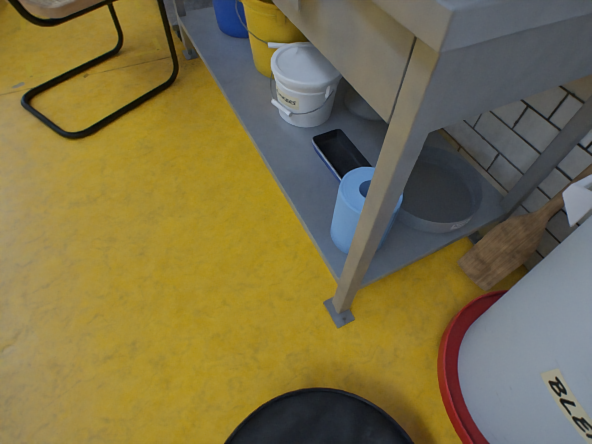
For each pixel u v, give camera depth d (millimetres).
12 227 1155
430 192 1083
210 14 1625
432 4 293
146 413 877
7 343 950
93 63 1667
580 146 887
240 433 764
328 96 1098
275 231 1206
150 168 1334
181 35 1692
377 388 942
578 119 787
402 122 446
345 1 465
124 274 1085
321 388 800
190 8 1827
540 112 947
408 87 413
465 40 310
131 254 1125
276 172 1094
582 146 882
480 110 495
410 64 397
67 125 1441
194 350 970
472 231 1022
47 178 1279
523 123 1003
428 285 1123
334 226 912
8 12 1916
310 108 1140
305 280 1110
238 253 1150
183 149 1400
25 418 855
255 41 1262
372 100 492
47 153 1348
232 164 1369
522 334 600
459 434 789
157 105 1542
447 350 892
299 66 1100
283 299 1070
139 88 1602
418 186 1075
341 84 1372
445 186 1082
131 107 1505
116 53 1736
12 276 1060
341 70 536
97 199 1239
